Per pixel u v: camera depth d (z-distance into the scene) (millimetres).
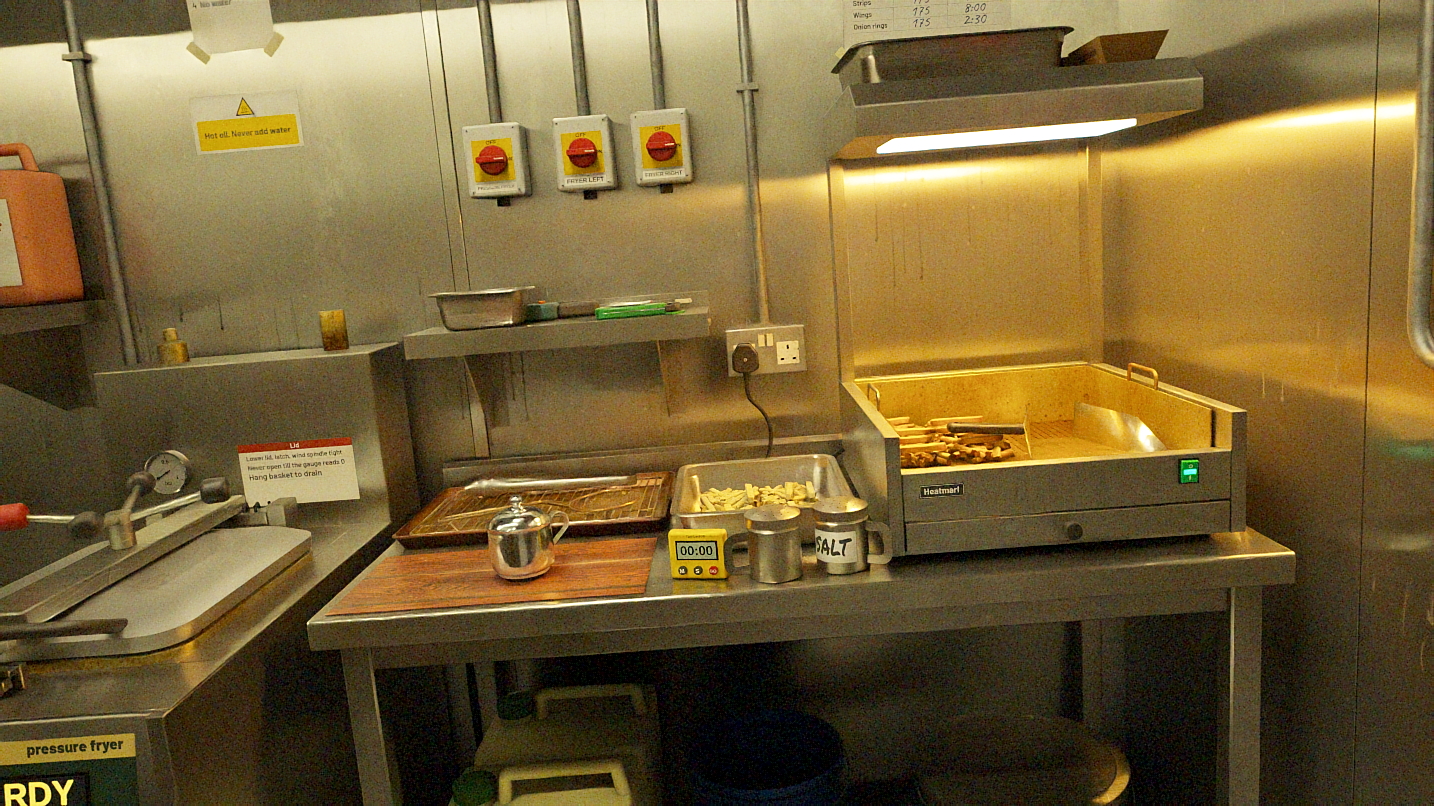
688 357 1866
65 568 1276
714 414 1883
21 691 1111
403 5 1765
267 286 1854
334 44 1778
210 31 1776
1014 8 1752
